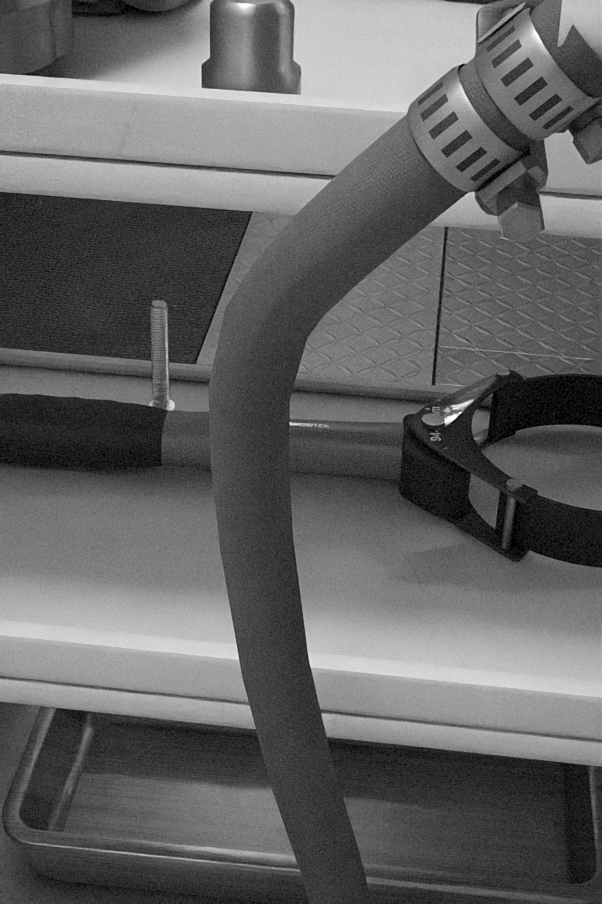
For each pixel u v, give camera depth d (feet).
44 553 1.796
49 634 1.565
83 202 5.910
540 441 2.060
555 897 1.965
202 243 5.607
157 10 1.616
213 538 1.834
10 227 5.675
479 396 1.966
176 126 1.222
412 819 2.228
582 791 2.176
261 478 1.084
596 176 1.202
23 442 1.898
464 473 1.832
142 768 2.301
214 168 1.245
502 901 2.013
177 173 1.246
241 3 1.245
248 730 2.379
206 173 1.244
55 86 1.219
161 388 2.031
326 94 1.418
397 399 2.147
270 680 1.220
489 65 0.826
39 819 2.145
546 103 0.820
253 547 1.128
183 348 4.880
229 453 1.071
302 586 1.757
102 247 5.545
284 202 1.248
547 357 4.912
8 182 1.269
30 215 5.780
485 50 0.833
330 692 1.550
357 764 2.325
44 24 1.355
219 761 2.320
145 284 5.285
